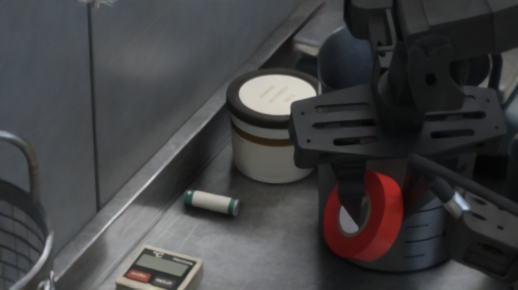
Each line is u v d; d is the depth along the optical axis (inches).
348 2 42.94
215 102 54.65
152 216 51.12
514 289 37.76
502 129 41.39
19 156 43.12
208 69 54.25
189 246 50.54
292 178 53.75
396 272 49.61
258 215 52.15
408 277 49.40
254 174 53.72
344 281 49.13
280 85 54.05
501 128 41.41
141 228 50.53
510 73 53.15
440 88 38.65
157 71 50.29
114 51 47.00
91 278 47.90
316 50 54.76
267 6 58.05
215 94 55.13
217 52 54.62
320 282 49.06
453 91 38.83
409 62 37.63
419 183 43.05
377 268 49.53
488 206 34.40
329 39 49.13
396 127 40.78
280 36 58.98
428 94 38.78
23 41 41.72
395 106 39.83
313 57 55.01
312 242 50.90
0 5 40.15
